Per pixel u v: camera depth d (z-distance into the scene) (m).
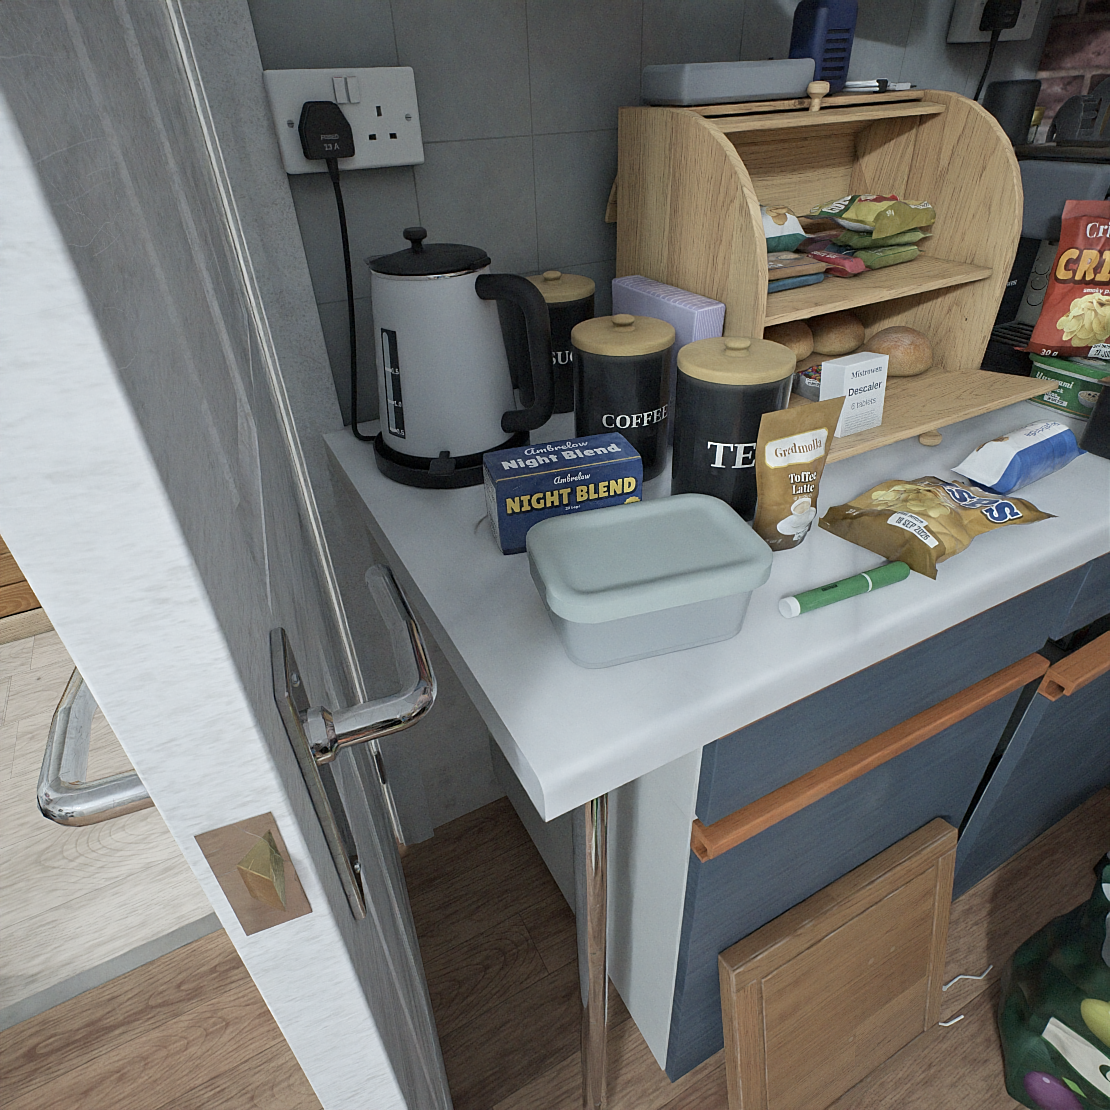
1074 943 0.908
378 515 0.720
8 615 1.942
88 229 0.156
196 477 0.209
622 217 0.867
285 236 0.766
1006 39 1.073
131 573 0.173
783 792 0.685
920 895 0.924
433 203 0.830
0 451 0.150
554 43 0.810
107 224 0.177
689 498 0.580
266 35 0.687
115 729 0.195
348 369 0.876
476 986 1.158
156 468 0.164
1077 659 0.844
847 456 0.720
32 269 0.136
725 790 0.625
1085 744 1.063
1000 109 1.031
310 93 0.697
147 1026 1.128
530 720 0.485
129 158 0.248
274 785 0.226
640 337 0.685
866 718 0.691
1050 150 0.861
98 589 0.172
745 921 0.801
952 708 0.767
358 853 0.473
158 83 0.405
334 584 1.023
